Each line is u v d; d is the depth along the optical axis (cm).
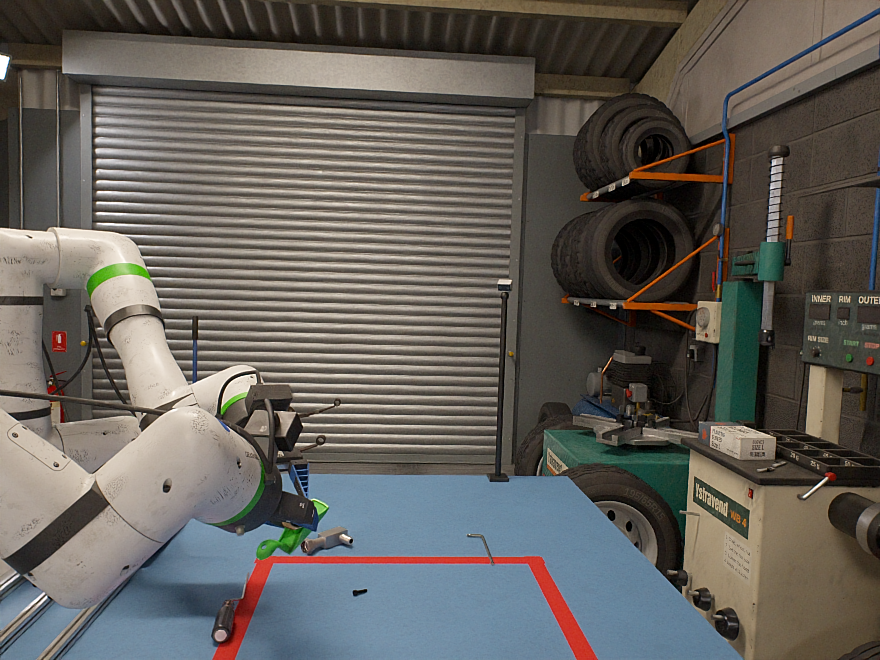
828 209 260.7
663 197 419.2
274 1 380.6
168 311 459.1
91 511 61.5
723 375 299.7
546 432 320.5
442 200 467.9
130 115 448.9
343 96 452.5
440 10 385.7
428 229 468.5
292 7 406.4
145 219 453.6
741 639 188.4
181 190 454.2
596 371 490.3
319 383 471.6
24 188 451.5
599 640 107.2
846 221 250.8
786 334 285.9
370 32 433.9
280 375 467.9
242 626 108.0
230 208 457.7
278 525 93.9
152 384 117.2
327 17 420.2
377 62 434.1
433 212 468.3
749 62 322.8
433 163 467.1
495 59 439.6
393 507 168.5
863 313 196.1
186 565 130.4
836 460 189.3
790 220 247.6
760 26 314.0
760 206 308.7
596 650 104.2
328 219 463.5
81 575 61.4
